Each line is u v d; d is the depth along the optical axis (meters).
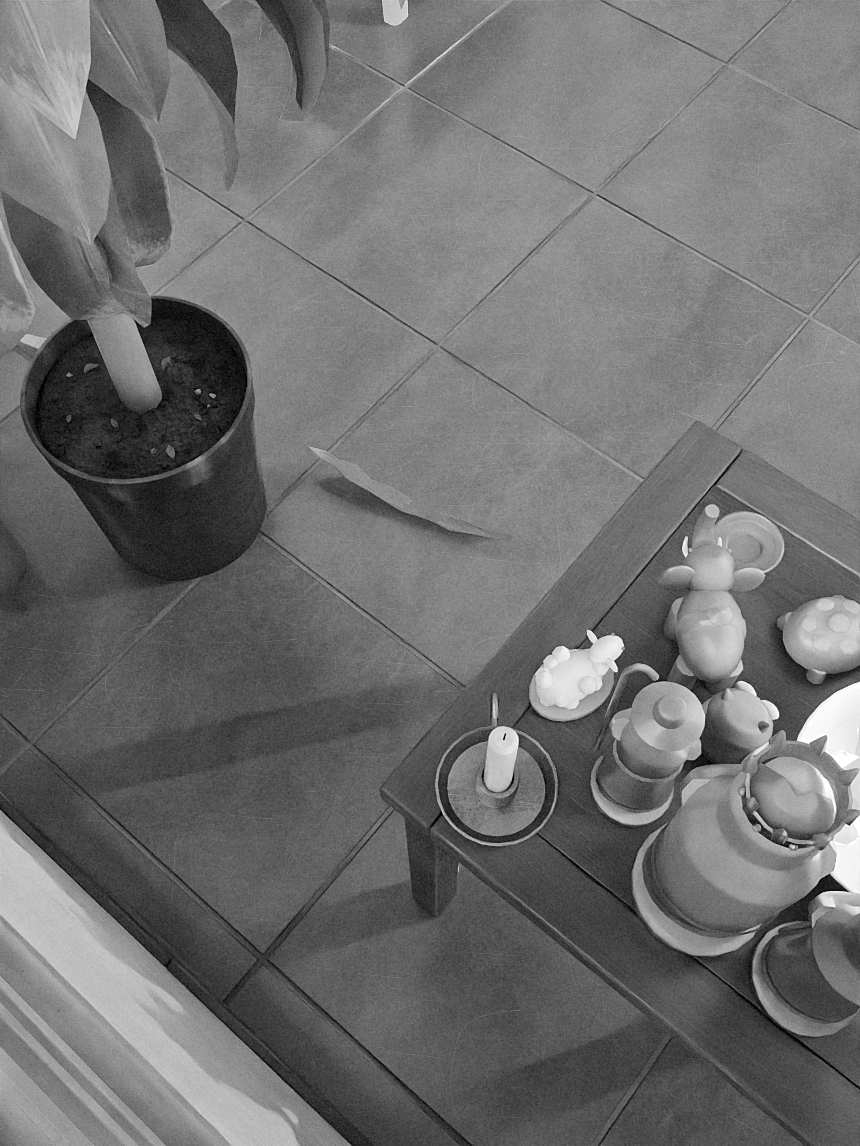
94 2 0.591
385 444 1.500
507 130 1.774
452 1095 1.133
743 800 0.567
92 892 1.158
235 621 1.381
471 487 1.467
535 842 0.823
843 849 0.792
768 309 1.601
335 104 1.805
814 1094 0.743
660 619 0.906
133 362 1.160
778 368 1.552
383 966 1.192
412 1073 1.143
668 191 1.709
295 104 0.774
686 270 1.636
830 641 0.857
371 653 1.359
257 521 1.412
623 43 1.866
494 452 1.492
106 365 1.176
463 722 0.866
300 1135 0.727
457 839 0.824
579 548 1.424
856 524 0.944
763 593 0.916
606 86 1.818
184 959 1.197
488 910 1.218
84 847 1.253
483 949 1.199
